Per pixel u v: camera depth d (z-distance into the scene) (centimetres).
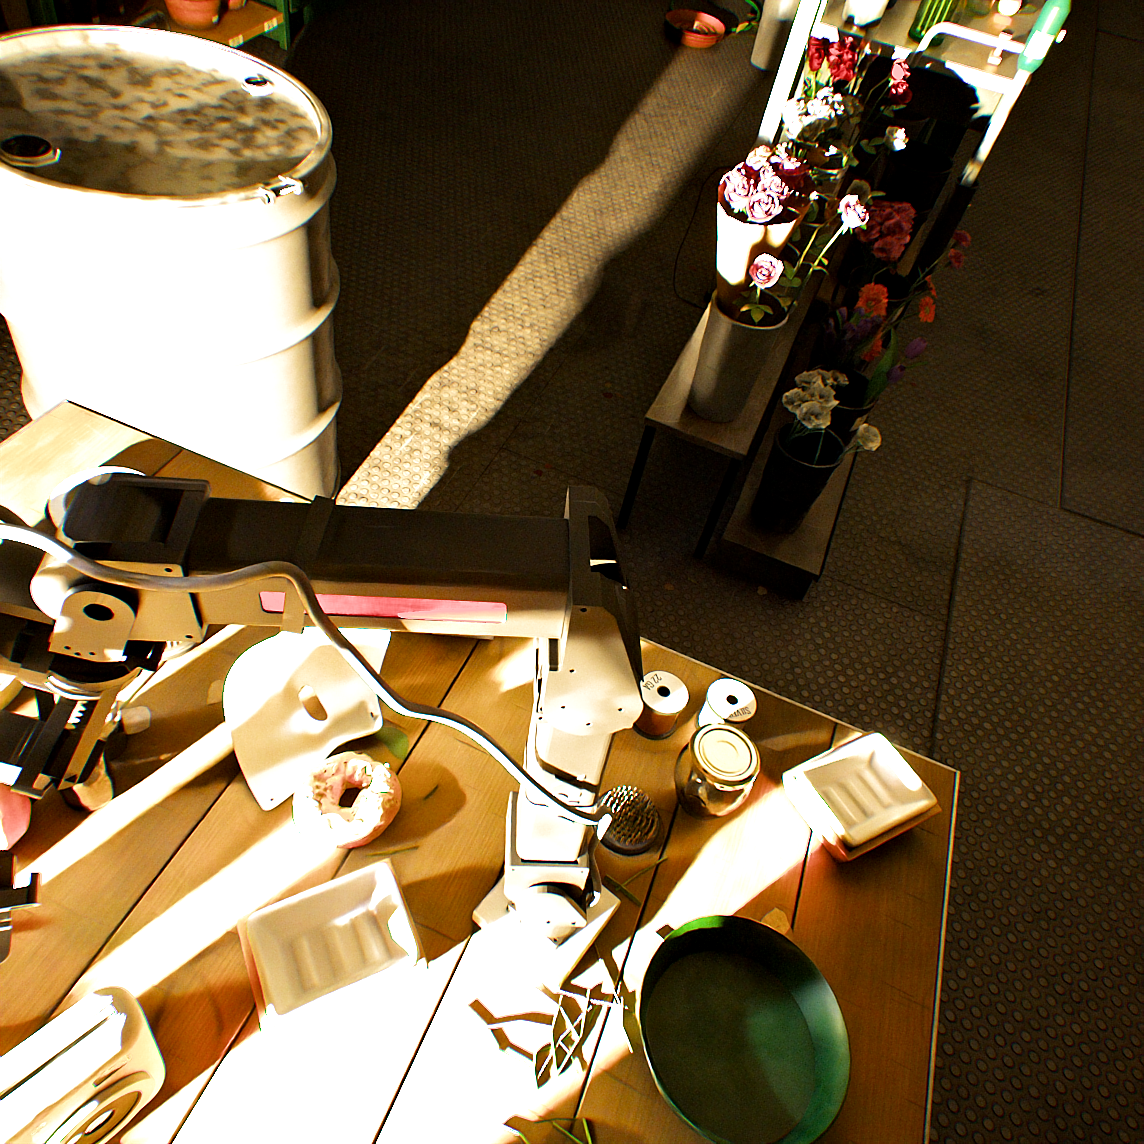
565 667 49.7
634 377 292.3
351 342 280.0
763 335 202.3
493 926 80.9
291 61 391.9
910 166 305.1
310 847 84.7
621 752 96.3
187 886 81.0
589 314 311.1
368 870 79.0
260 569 44.3
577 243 339.2
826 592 244.1
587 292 319.5
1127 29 596.7
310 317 190.2
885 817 92.7
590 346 299.3
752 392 231.5
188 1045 73.6
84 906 78.9
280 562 44.9
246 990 76.6
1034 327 350.2
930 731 219.9
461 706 96.7
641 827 89.4
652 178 381.2
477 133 380.8
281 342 185.0
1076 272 381.8
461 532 48.9
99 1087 62.6
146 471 111.0
